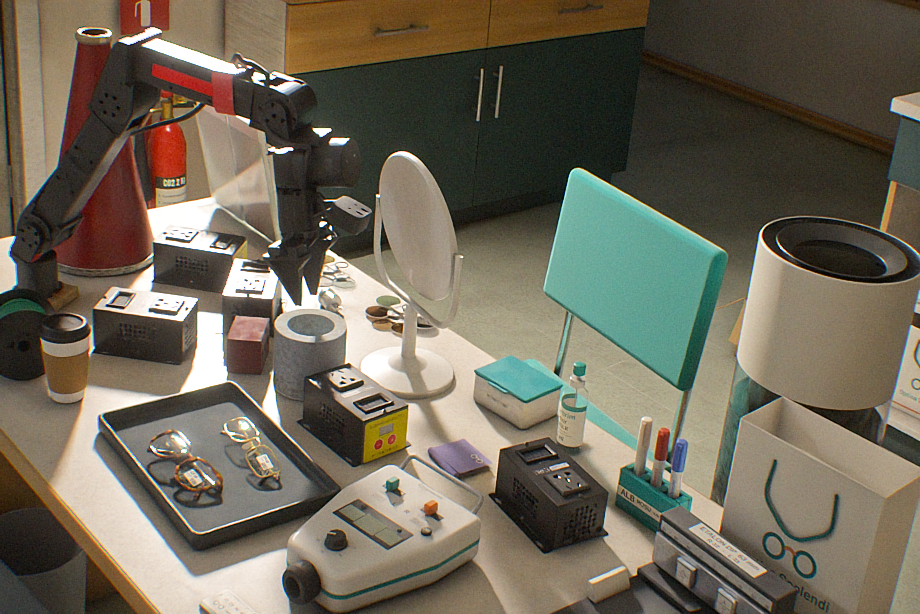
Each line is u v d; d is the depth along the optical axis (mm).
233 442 1703
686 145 5445
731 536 1532
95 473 1623
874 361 1865
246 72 1758
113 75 1771
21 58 3513
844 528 1412
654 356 2288
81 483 1602
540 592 1499
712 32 6201
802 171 5292
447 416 1827
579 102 4512
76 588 2267
